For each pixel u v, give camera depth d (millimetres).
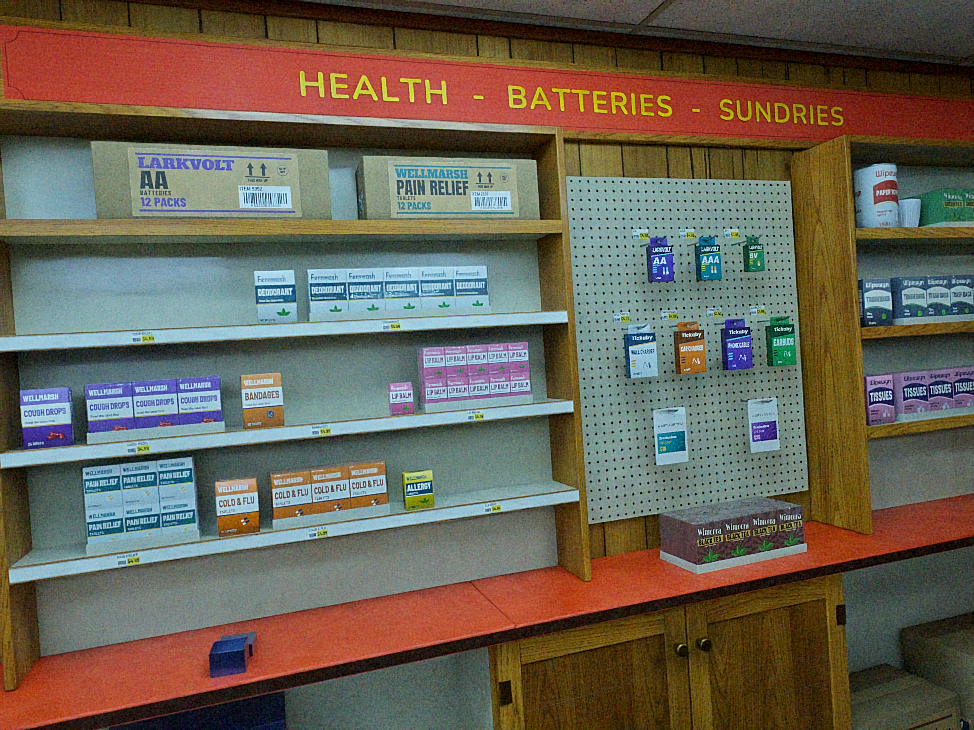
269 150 1503
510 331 1833
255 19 1641
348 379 1696
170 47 1553
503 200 1672
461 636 1443
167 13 1580
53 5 1508
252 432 1472
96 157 1391
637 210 1948
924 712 1954
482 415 1638
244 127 1514
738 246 2057
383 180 1584
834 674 1782
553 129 1702
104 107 1386
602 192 1913
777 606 1726
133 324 1544
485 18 1807
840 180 1969
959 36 2130
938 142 2060
